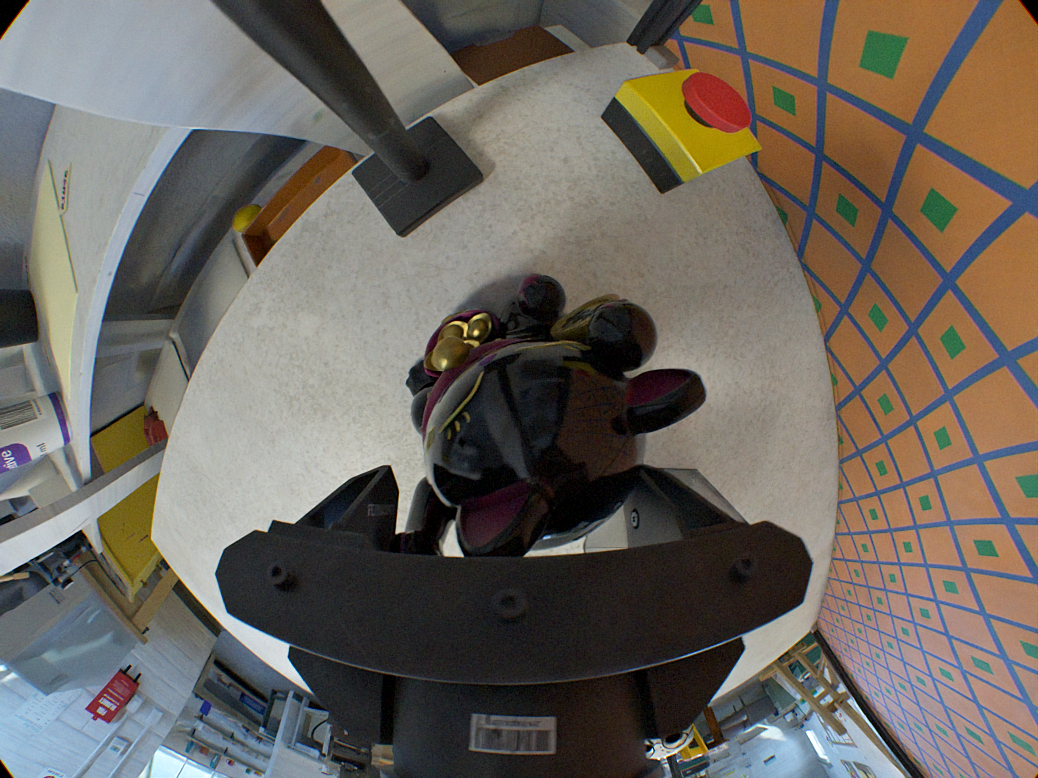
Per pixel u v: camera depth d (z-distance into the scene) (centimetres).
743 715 204.1
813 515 28.4
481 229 18.4
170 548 25.4
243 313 18.3
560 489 8.6
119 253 6.0
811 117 7.6
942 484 7.4
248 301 18.1
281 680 168.0
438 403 11.5
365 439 21.8
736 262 19.6
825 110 6.0
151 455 28.7
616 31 29.9
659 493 9.2
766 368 22.2
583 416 8.9
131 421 52.6
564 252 19.1
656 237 19.0
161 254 33.4
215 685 150.3
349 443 21.8
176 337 49.0
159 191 19.2
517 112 16.0
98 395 28.7
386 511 10.6
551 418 8.7
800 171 12.7
